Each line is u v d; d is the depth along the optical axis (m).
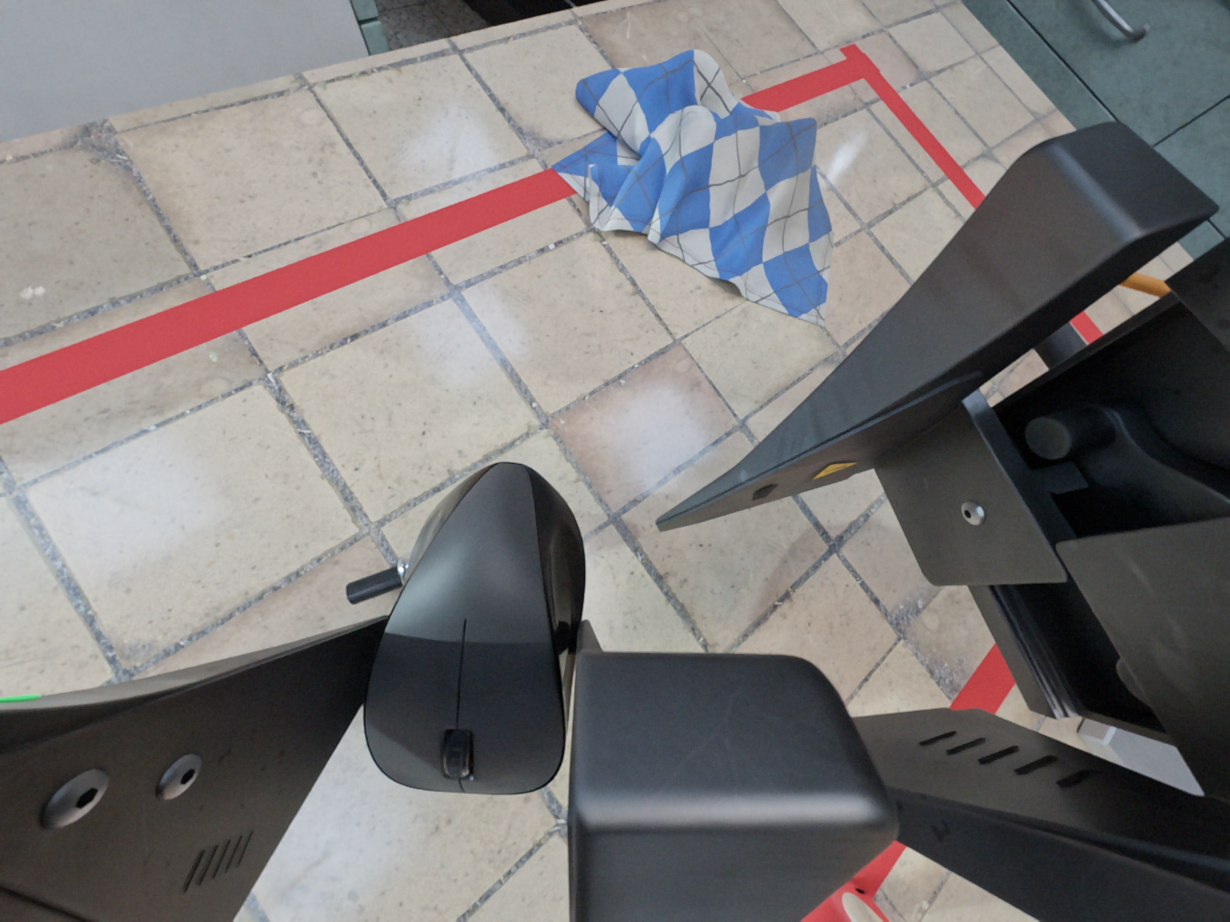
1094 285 0.053
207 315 0.200
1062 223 0.051
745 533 0.233
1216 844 0.050
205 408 0.190
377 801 0.168
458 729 0.110
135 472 0.178
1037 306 0.055
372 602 0.185
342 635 0.103
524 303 0.239
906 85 0.377
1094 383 0.080
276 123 0.233
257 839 0.082
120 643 0.163
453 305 0.229
